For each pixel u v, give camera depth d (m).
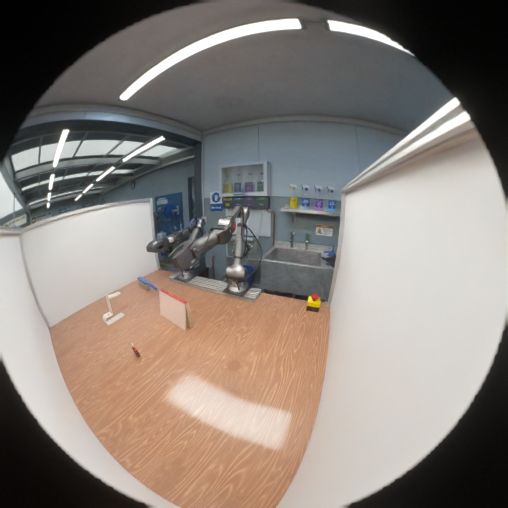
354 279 0.424
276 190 1.941
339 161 1.530
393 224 0.186
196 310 0.882
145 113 1.085
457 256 0.052
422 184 0.095
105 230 0.894
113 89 0.501
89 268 0.804
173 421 0.308
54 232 0.521
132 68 0.369
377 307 0.218
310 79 0.751
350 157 1.456
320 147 1.556
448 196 0.056
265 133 1.730
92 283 0.831
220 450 0.238
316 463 0.124
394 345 0.129
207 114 1.505
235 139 1.892
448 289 0.061
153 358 0.540
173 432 0.270
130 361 0.496
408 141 0.081
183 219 4.391
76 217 0.660
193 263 0.683
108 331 0.625
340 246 0.777
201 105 1.266
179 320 0.730
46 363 0.184
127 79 0.470
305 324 0.763
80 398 0.232
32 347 0.136
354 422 0.126
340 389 0.258
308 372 0.502
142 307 0.866
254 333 0.723
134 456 0.138
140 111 1.038
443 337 0.053
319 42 0.270
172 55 0.379
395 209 0.176
